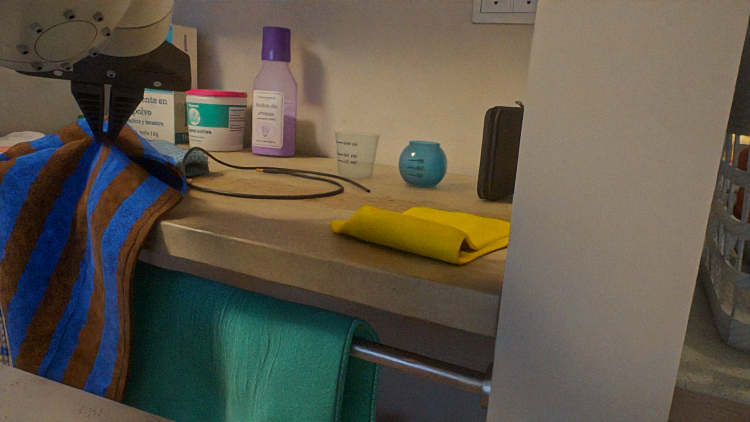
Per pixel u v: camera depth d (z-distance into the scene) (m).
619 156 0.293
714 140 0.273
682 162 0.281
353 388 0.487
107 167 0.488
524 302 0.329
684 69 0.274
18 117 0.928
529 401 0.338
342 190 0.663
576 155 0.303
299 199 0.592
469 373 0.399
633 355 0.307
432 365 0.409
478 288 0.351
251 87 1.030
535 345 0.331
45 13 0.229
